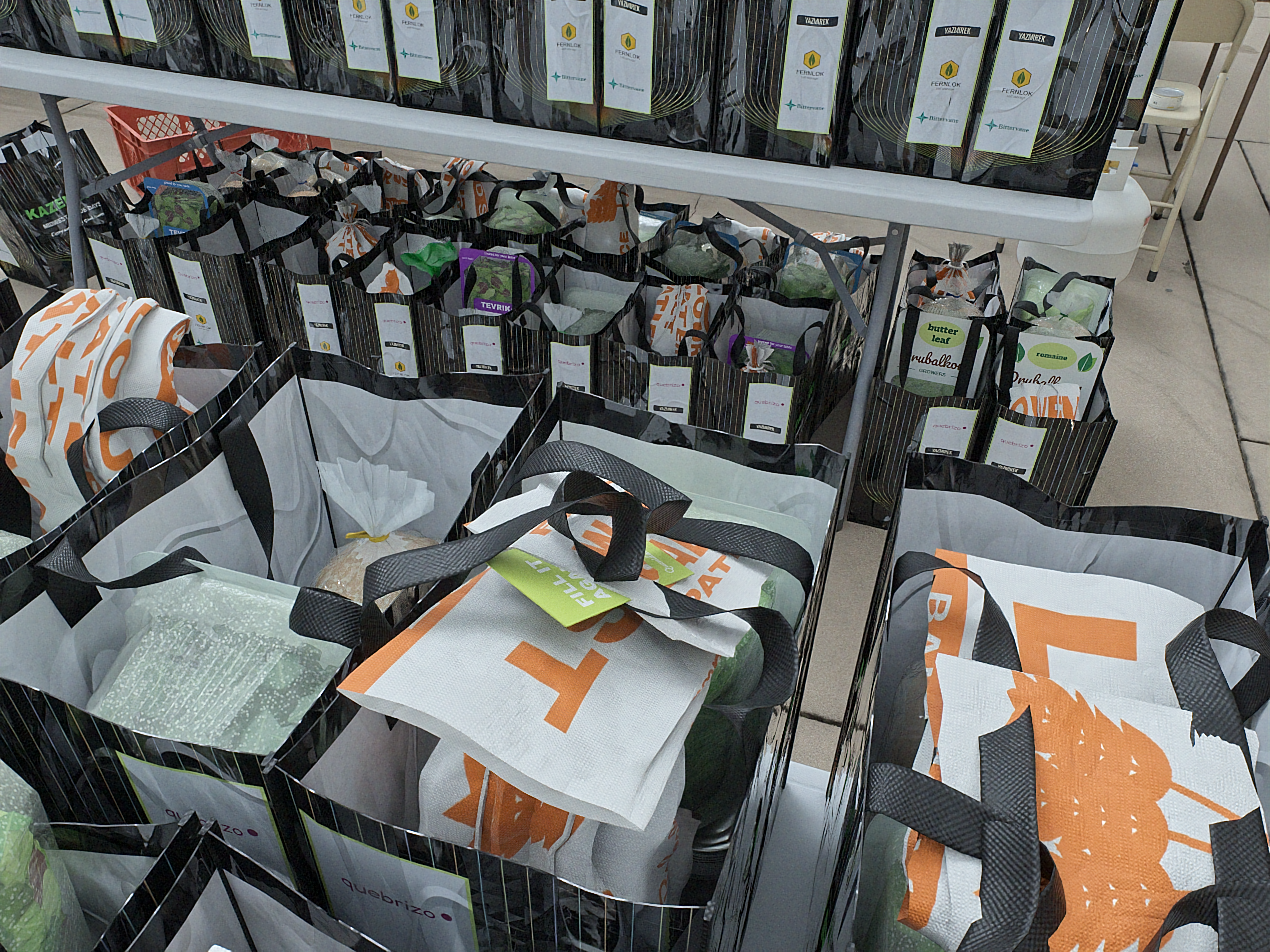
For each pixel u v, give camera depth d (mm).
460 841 493
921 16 1480
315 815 440
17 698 479
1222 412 2418
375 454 783
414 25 1739
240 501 712
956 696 483
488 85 1761
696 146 1687
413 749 574
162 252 2287
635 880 488
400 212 2453
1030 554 641
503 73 1723
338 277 2151
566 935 427
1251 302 2879
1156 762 459
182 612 674
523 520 482
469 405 721
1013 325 2069
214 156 2706
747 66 1584
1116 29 1407
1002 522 638
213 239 2399
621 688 468
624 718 451
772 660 489
